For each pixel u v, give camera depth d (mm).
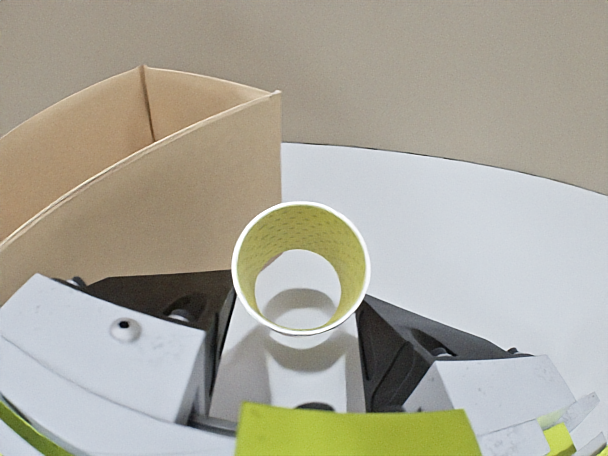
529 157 298
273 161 153
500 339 156
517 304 175
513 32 202
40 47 217
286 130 311
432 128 295
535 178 309
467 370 52
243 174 139
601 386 107
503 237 225
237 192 141
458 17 208
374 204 249
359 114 293
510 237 226
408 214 242
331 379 144
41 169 165
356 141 315
